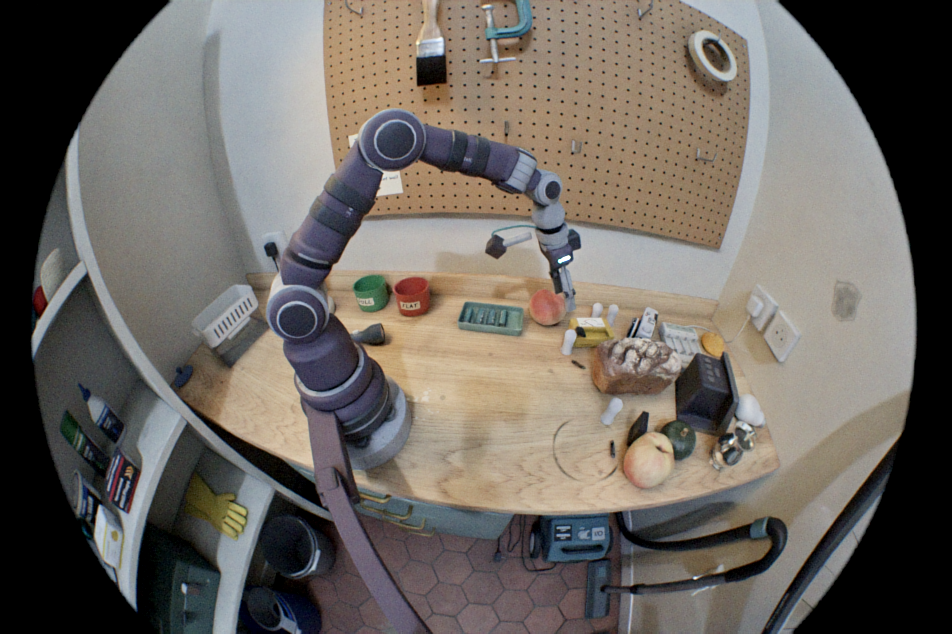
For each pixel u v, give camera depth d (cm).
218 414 40.2
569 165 45.4
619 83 32.3
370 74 36.3
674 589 34.6
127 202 21.7
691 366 40.9
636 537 73.2
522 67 34.1
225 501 42.3
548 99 37.6
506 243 37.3
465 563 85.4
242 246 69.0
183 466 42.8
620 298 63.6
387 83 37.8
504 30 27.1
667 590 36.8
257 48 27.4
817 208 18.3
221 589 22.4
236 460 40.8
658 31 21.3
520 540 92.7
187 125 32.2
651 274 59.5
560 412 44.1
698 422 37.8
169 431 25.1
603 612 58.1
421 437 41.2
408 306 61.6
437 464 37.7
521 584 76.9
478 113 41.3
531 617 64.3
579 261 61.0
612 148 41.3
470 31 29.9
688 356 48.7
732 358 49.9
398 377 50.5
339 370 29.3
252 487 48.9
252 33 23.2
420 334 59.5
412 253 65.7
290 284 22.4
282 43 28.6
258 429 39.4
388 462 37.6
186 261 48.8
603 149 41.9
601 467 35.8
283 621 37.1
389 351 55.7
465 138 22.7
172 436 25.2
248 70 31.4
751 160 33.0
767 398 36.0
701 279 56.9
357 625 57.2
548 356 54.0
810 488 14.5
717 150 34.1
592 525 79.1
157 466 19.6
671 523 59.1
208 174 48.6
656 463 28.6
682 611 30.4
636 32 23.4
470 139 23.2
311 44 30.7
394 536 93.5
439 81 34.1
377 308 65.5
